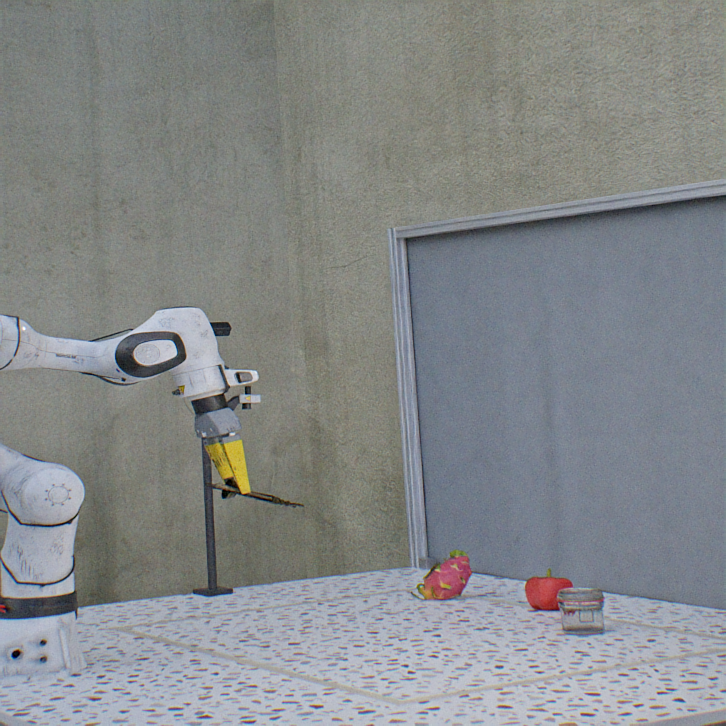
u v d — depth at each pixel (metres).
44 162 4.099
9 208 4.036
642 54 3.363
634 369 3.228
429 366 3.765
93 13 4.225
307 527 4.338
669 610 3.038
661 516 3.163
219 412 2.754
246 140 4.413
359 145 4.171
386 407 4.060
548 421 3.429
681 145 3.271
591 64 3.484
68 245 4.104
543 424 3.446
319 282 4.310
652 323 3.184
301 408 4.371
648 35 3.351
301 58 4.397
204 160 4.337
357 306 4.167
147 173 4.245
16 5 4.117
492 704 2.288
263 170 4.428
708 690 2.339
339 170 4.243
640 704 2.261
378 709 2.281
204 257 4.300
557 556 3.403
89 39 4.209
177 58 4.335
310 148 4.355
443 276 3.729
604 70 3.452
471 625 2.940
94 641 2.934
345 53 4.229
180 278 4.255
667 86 3.305
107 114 4.207
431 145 3.928
